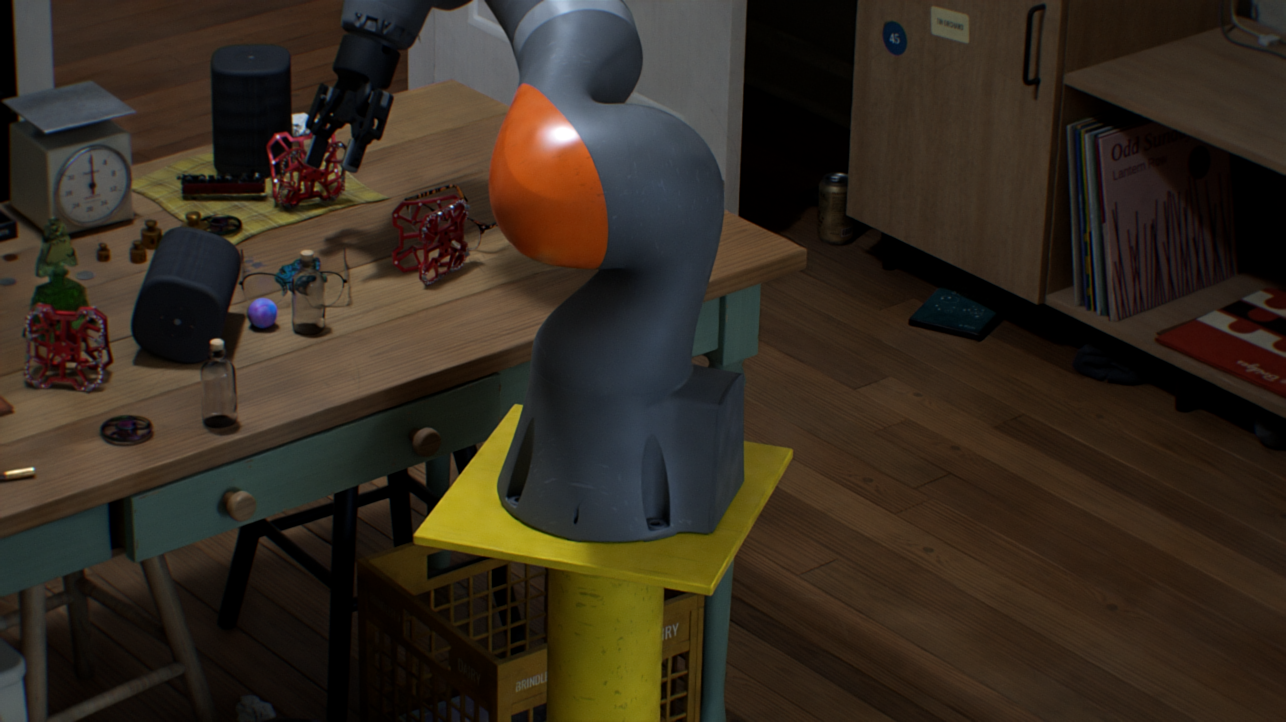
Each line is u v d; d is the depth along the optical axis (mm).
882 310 5823
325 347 3936
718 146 5827
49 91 4240
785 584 4947
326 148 4117
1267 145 5182
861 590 4936
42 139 4172
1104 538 5097
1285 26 5670
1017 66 5490
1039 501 5201
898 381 5571
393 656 4401
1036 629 4844
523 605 4872
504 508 3590
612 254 3428
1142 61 5502
